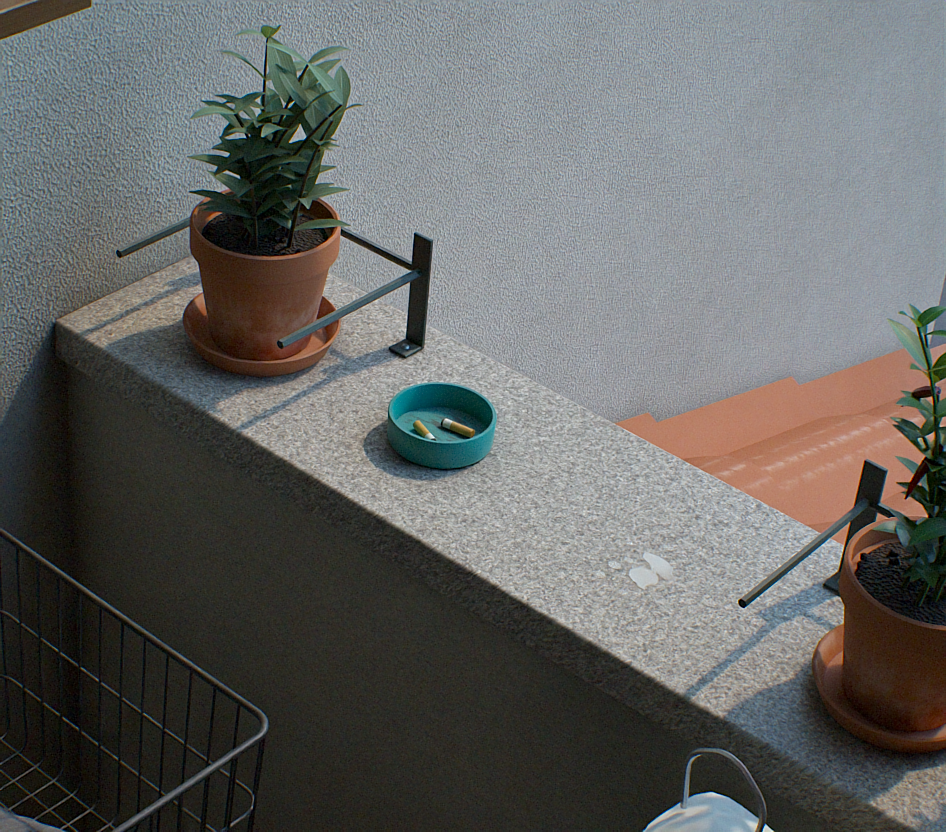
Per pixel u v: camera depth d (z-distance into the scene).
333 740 1.853
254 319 1.786
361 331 1.883
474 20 2.164
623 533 1.670
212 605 1.894
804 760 1.467
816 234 3.053
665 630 1.575
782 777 1.479
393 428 1.723
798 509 2.794
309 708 1.858
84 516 1.980
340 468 1.710
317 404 1.782
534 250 2.454
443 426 1.757
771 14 2.661
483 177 2.304
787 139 2.848
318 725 1.859
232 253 1.742
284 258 1.743
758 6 2.625
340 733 1.842
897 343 3.496
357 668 1.786
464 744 1.731
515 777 1.704
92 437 1.917
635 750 1.594
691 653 1.555
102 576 2.001
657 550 1.655
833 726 1.499
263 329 1.794
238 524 1.817
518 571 1.619
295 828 1.954
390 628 1.734
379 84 2.086
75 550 2.016
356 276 2.197
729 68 2.634
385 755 1.810
